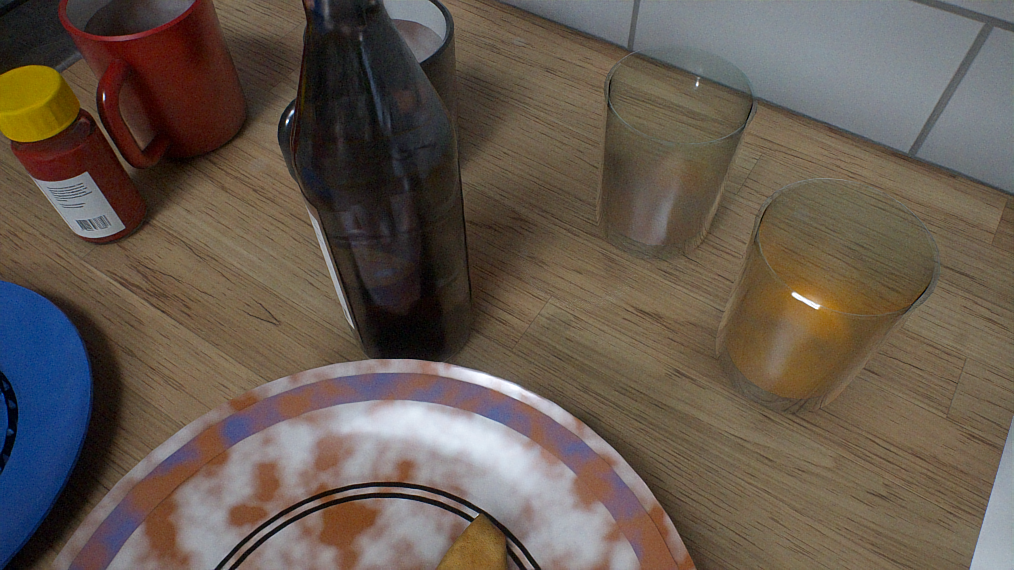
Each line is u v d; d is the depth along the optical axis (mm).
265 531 316
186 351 398
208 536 314
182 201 460
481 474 327
